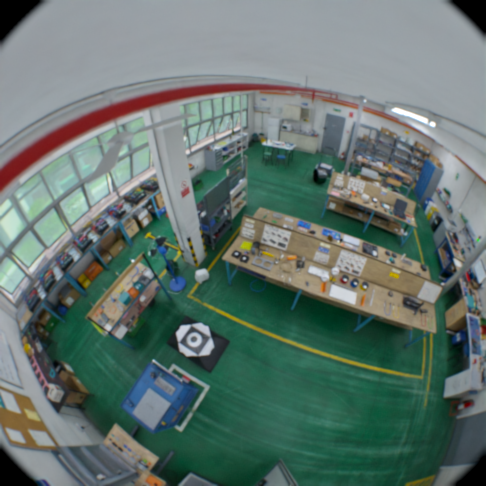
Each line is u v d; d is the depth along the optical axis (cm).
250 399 216.5
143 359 248.4
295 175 657.7
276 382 233.6
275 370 246.6
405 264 277.1
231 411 203.5
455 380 140.0
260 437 174.8
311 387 224.0
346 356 251.9
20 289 258.2
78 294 311.5
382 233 450.8
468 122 29.6
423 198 558.4
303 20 14.9
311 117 755.1
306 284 258.2
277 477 104.1
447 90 17.5
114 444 102.6
